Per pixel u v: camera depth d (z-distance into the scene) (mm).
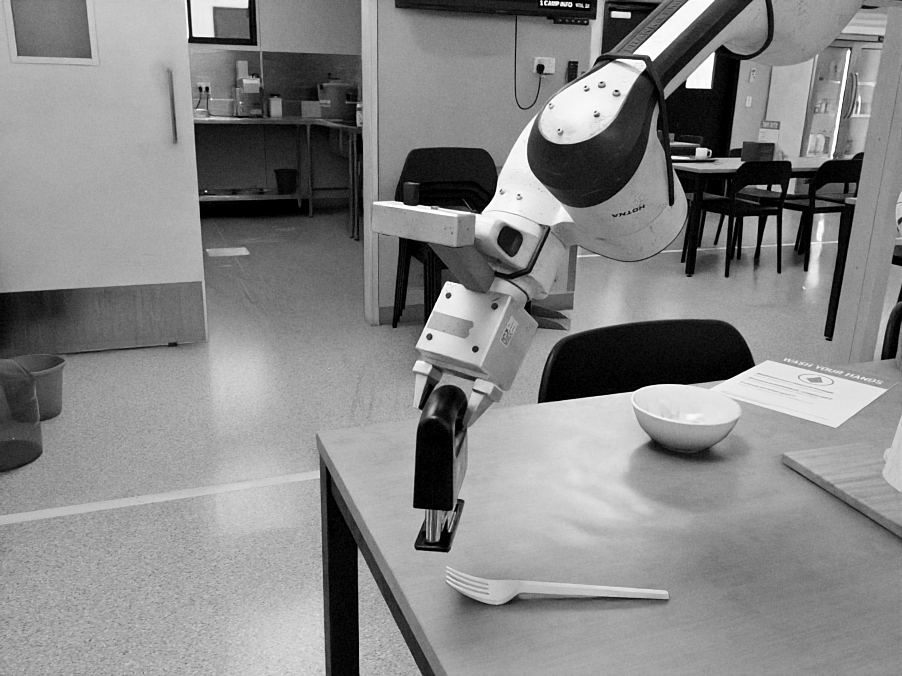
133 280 3718
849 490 992
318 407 3176
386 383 3451
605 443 1143
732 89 9706
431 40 3958
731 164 5792
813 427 1216
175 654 1788
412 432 1163
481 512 948
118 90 3475
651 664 703
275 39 7705
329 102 7605
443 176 3975
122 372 3502
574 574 831
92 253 3622
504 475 1040
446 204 4158
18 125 3378
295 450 2798
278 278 5263
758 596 802
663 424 1079
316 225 7280
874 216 3150
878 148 3107
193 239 3762
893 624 765
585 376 1472
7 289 3540
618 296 5020
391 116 3994
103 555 2153
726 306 4848
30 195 3468
